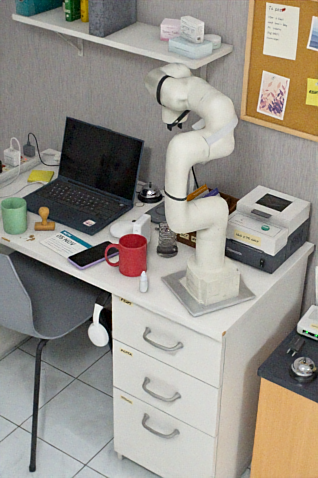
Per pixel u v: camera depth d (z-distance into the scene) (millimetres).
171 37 2347
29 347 3094
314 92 2260
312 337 2358
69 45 2714
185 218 2000
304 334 2368
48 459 2616
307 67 2242
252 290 2223
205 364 2170
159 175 2737
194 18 2255
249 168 2514
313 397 2169
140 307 2219
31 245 2359
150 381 2332
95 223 2455
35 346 3101
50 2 2551
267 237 2241
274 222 2310
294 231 2338
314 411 2198
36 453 2635
